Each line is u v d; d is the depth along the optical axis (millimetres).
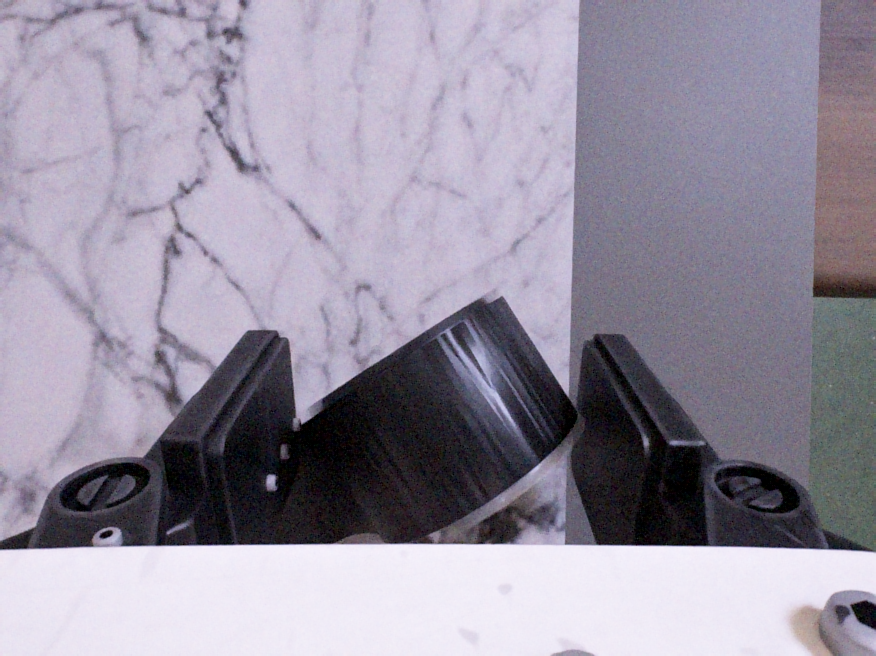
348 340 134
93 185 134
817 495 760
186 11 134
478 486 91
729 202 137
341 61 134
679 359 137
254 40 134
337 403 94
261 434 95
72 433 133
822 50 180
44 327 134
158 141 134
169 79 134
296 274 134
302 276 134
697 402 137
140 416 133
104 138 134
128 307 134
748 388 137
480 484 91
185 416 80
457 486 91
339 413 95
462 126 134
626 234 137
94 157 134
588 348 109
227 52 134
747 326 137
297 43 134
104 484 72
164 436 76
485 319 98
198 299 134
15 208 134
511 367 97
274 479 98
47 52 134
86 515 65
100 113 134
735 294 137
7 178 134
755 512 68
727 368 137
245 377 93
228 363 96
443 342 92
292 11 134
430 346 92
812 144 138
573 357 137
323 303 134
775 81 138
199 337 134
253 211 134
